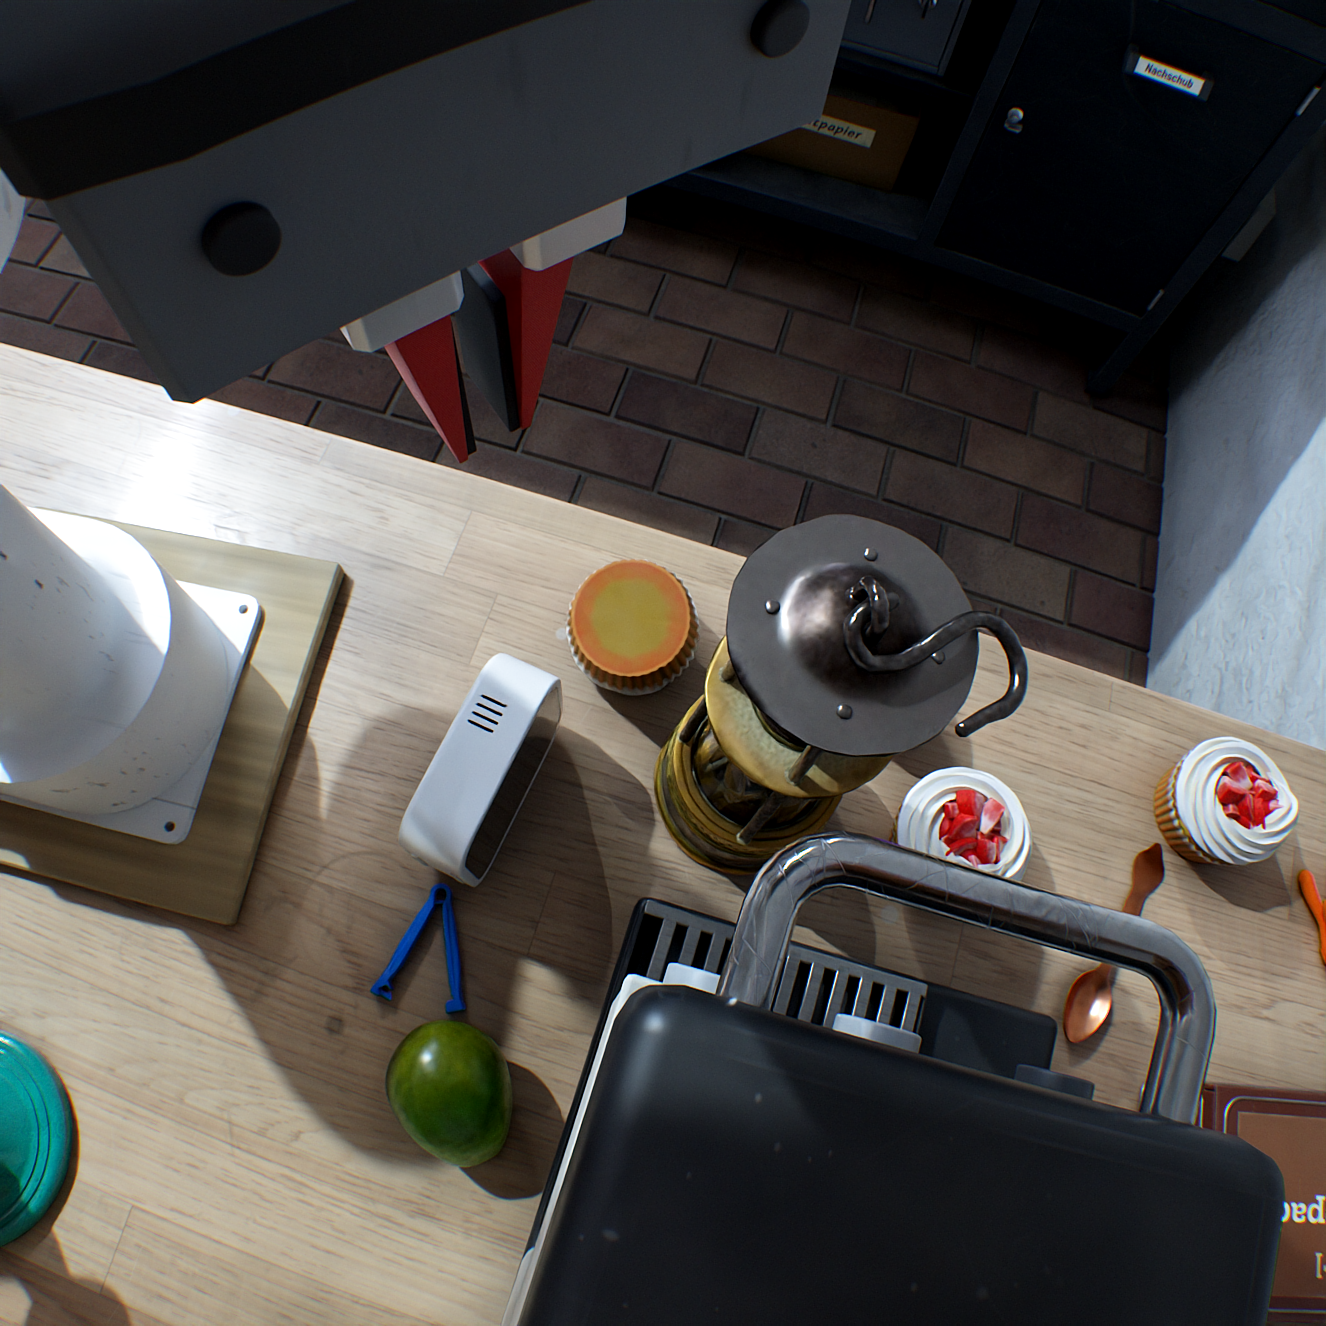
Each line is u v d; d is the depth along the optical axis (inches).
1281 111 42.45
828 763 12.34
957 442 64.23
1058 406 66.15
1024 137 49.58
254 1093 15.49
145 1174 14.83
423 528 19.49
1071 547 62.02
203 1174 14.94
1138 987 17.22
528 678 15.41
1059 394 66.69
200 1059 15.60
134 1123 15.11
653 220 69.56
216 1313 14.16
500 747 14.84
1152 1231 5.75
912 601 10.43
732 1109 5.91
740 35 3.08
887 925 17.35
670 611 16.90
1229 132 44.64
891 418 64.48
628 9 2.72
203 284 2.67
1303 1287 13.13
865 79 64.60
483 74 2.63
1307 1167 13.80
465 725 14.92
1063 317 69.31
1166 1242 5.73
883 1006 14.98
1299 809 18.74
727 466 62.10
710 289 67.32
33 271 64.47
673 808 16.79
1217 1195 5.85
